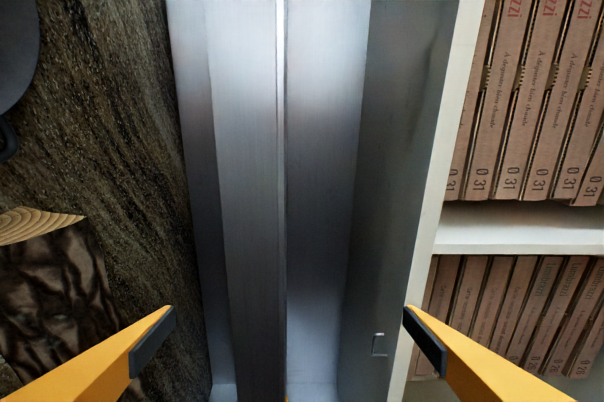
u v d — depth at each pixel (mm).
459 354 86
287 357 1000
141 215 542
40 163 323
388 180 511
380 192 556
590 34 346
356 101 706
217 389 1022
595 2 336
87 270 293
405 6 440
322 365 1017
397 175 468
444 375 91
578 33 345
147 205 565
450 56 316
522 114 372
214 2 378
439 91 337
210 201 790
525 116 373
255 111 428
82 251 286
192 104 700
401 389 501
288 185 779
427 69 367
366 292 652
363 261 681
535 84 361
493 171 404
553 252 410
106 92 437
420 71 387
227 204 479
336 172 769
